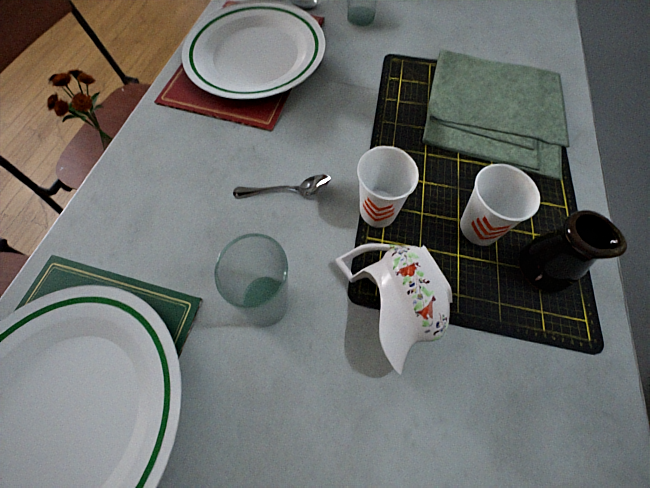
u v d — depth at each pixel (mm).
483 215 373
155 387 335
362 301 392
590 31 1840
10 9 761
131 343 359
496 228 377
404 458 323
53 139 1528
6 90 1683
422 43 618
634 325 1109
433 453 324
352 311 390
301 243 432
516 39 620
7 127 1565
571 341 368
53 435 326
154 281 411
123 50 1822
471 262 413
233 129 525
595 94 1614
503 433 331
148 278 412
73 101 738
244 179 480
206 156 500
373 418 339
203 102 547
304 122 529
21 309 369
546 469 317
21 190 1397
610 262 414
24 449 322
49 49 1833
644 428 332
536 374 356
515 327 376
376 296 395
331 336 378
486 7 669
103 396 342
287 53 592
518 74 558
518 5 670
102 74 1732
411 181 395
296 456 325
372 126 523
